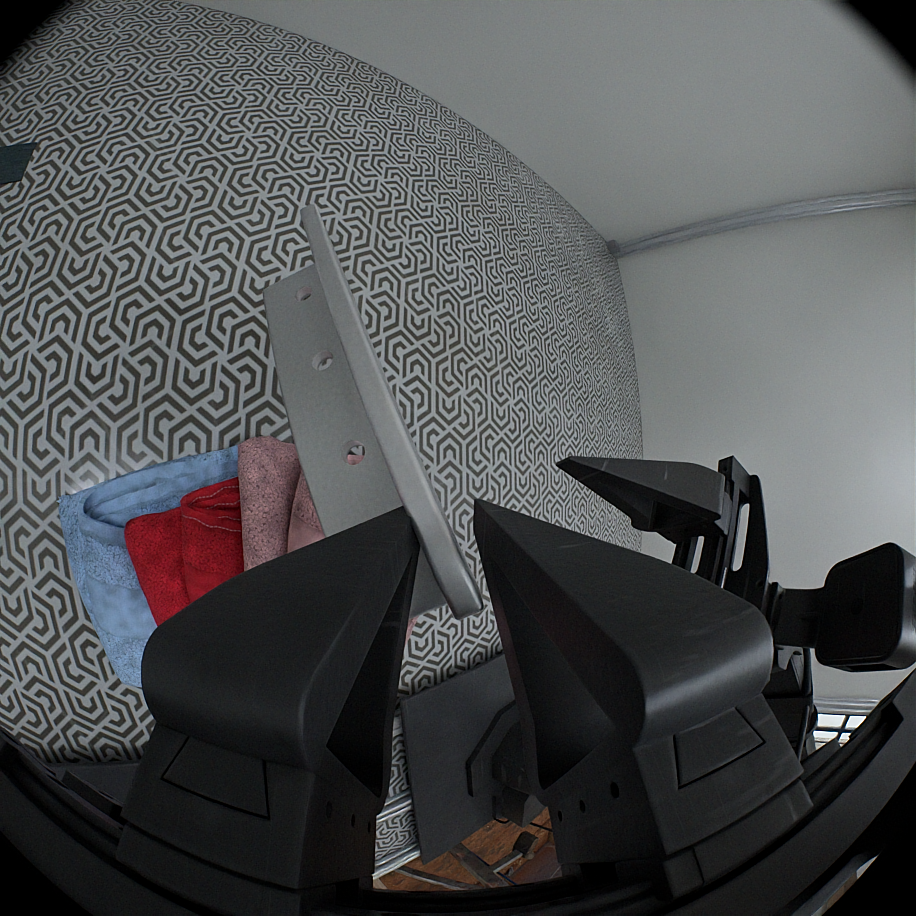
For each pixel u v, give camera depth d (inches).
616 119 14.69
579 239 25.72
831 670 13.92
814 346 17.80
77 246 4.67
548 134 17.47
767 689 5.25
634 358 31.74
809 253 16.36
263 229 9.11
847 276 13.87
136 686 5.27
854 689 11.38
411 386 13.38
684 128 13.50
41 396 4.57
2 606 3.06
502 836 63.77
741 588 4.76
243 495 7.06
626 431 28.40
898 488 11.76
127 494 6.12
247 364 9.18
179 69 4.80
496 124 16.96
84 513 4.69
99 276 5.46
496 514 3.14
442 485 14.24
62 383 5.05
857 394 14.93
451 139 15.55
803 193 13.88
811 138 8.40
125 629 5.20
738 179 16.27
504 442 16.92
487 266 16.81
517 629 2.59
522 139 18.31
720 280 24.05
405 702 11.13
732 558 5.36
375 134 11.95
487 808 14.06
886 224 8.90
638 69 9.89
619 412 27.44
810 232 15.67
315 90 9.41
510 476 17.13
